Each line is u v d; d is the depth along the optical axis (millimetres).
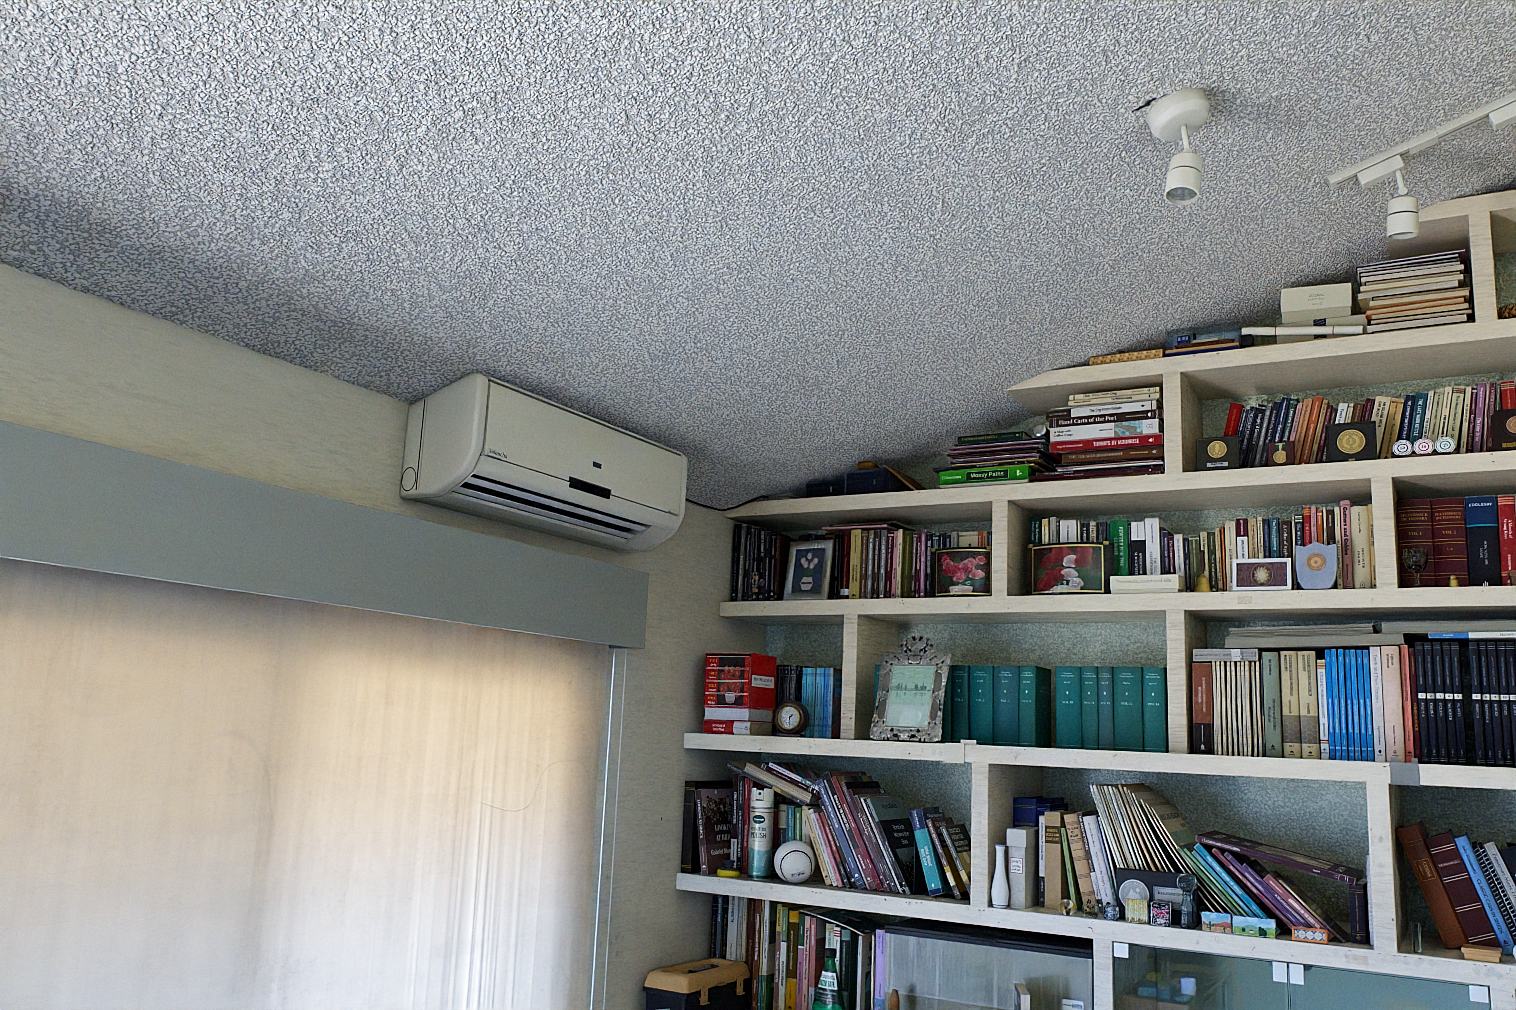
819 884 3375
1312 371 3164
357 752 2492
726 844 3590
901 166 2296
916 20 1930
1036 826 3216
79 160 1791
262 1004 2262
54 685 1966
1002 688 3306
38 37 1574
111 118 1732
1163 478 3184
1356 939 2705
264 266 2130
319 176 1945
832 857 3348
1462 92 2517
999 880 3050
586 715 3134
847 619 3562
